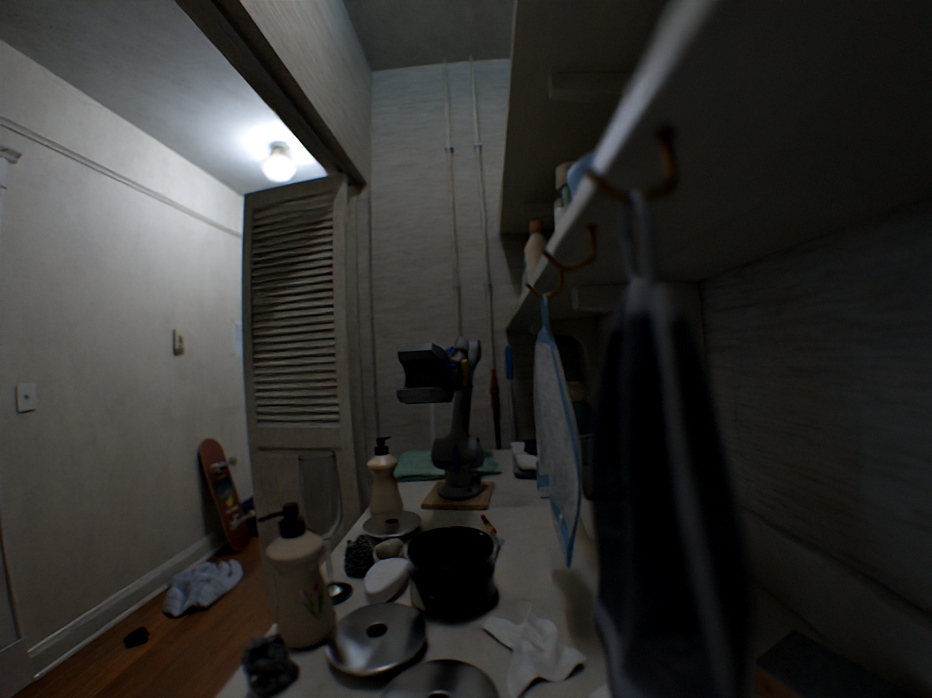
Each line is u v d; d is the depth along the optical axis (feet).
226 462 7.204
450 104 5.094
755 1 0.286
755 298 1.444
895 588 0.818
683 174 0.671
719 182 0.701
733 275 1.583
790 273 1.230
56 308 4.253
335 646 1.120
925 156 0.535
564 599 1.441
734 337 1.613
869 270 0.908
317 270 4.453
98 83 4.363
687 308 1.880
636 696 0.489
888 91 0.385
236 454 8.126
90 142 4.664
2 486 3.427
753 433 1.494
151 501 5.597
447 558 1.691
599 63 1.869
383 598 1.460
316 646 1.203
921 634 0.692
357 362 4.726
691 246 1.198
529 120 2.432
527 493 2.759
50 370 4.139
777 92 0.415
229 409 8.042
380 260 5.055
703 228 1.004
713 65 0.378
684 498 0.339
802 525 1.190
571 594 1.470
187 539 6.271
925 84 0.362
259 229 4.581
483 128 5.061
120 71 4.256
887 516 0.862
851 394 0.996
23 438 3.728
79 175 4.532
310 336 4.425
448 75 5.113
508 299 4.966
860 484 0.958
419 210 5.056
